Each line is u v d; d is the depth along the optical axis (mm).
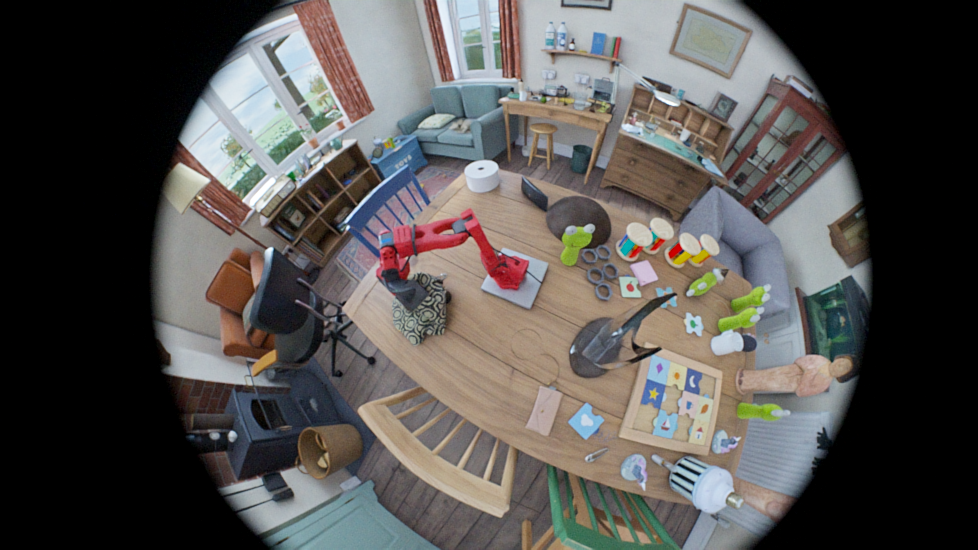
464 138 1711
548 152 1826
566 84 1414
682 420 342
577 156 1787
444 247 317
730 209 814
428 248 305
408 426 954
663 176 1360
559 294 537
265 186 972
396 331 504
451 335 496
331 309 1340
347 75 989
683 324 468
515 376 444
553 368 448
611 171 1638
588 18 777
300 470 477
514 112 1527
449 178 2020
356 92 1176
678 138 1105
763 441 422
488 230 655
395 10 830
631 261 576
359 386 1058
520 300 515
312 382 939
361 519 452
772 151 696
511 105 1471
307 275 1442
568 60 1189
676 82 887
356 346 1194
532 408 406
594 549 156
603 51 953
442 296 450
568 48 1085
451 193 764
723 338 388
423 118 1987
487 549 563
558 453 351
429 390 430
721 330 434
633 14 601
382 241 267
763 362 604
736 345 345
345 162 1543
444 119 1872
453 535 608
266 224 879
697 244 480
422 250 302
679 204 1462
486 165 727
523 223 662
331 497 496
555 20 886
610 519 254
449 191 771
